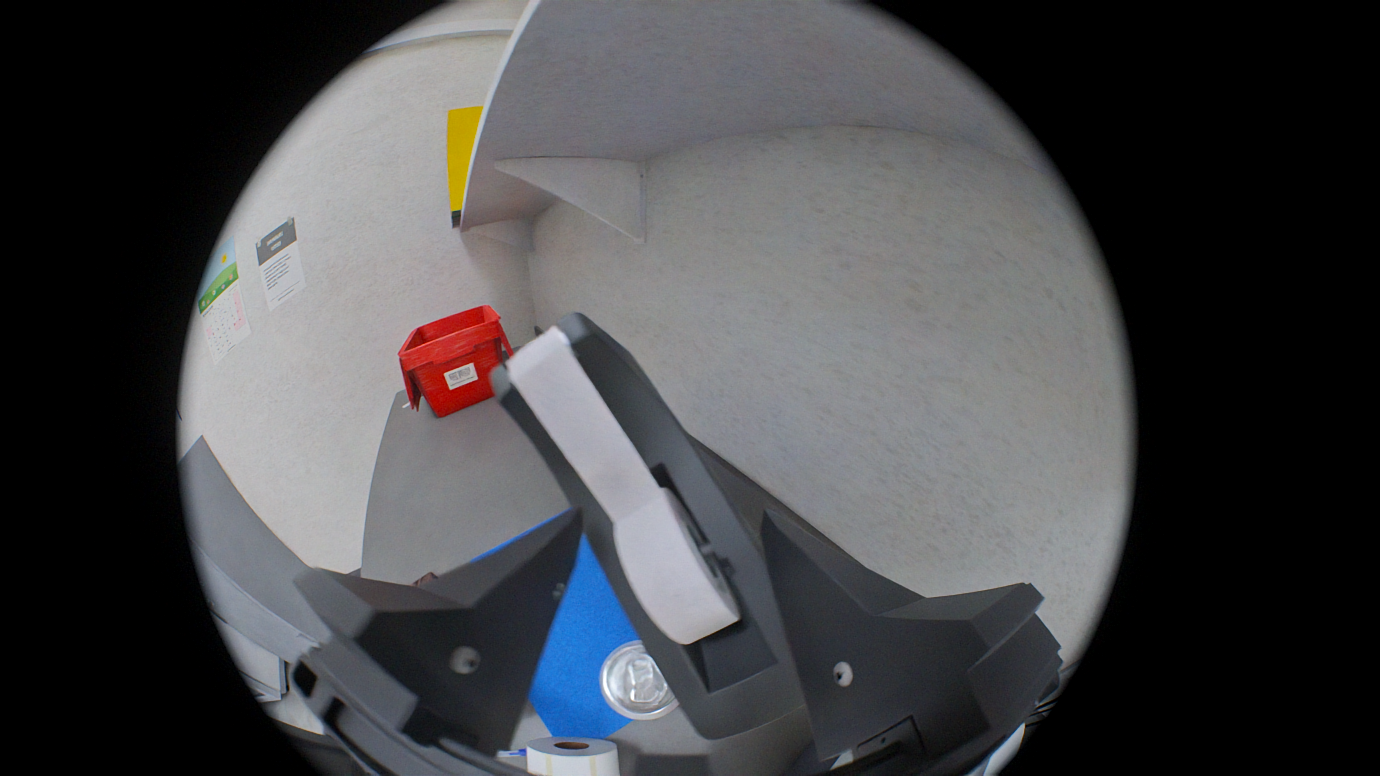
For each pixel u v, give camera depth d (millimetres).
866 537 282
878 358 213
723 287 332
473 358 672
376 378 772
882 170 122
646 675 156
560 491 497
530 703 217
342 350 620
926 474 201
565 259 675
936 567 201
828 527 332
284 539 546
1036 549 89
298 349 464
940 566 196
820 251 213
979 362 129
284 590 411
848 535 306
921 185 103
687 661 77
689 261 356
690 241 337
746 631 91
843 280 209
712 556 111
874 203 146
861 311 209
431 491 476
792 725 191
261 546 362
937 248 123
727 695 68
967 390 146
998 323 103
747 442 410
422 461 547
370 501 431
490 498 475
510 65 57
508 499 476
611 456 85
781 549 75
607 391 92
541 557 66
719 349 384
